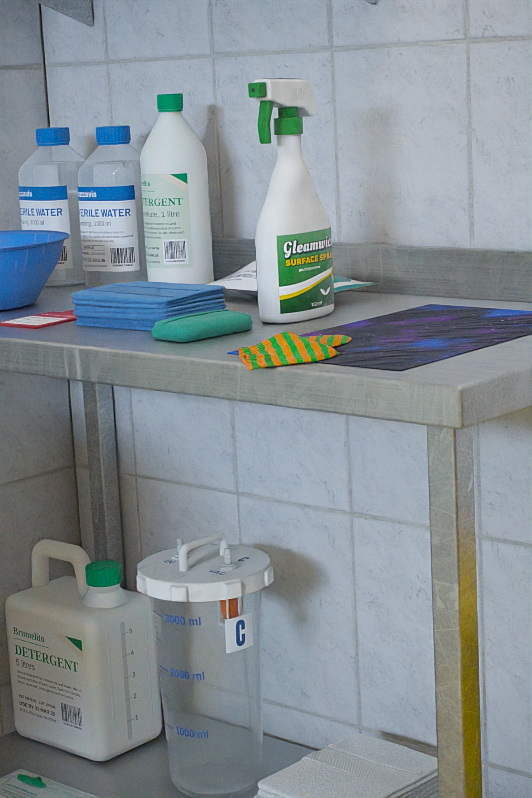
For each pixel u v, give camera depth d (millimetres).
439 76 1956
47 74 2407
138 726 2288
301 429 2204
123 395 2424
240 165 2190
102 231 2195
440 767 1584
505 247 1938
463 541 1529
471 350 1618
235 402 2276
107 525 2449
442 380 1481
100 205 2188
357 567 2182
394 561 2138
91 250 2211
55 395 2482
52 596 2299
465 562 1535
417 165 2000
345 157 2071
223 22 2164
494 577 2037
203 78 2205
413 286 2015
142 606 2275
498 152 1921
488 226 1949
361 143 2050
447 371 1522
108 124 2342
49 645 2266
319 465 2194
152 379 1707
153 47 2256
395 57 1993
